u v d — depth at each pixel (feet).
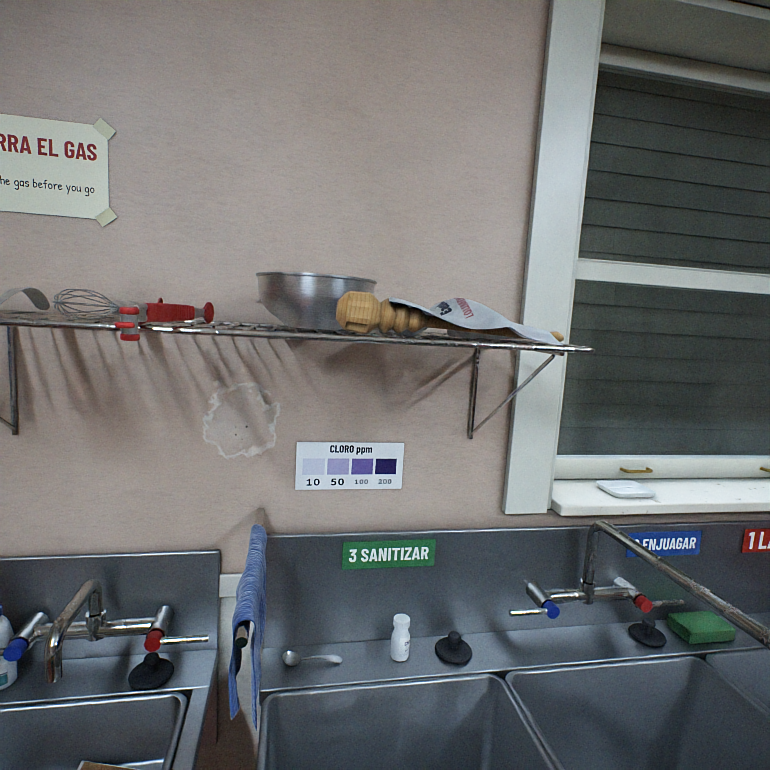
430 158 2.843
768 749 2.695
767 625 3.562
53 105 2.459
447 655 3.006
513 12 2.811
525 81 2.881
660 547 3.456
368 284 2.334
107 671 2.754
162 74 2.529
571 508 3.227
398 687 2.787
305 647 3.045
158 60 2.516
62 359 2.635
